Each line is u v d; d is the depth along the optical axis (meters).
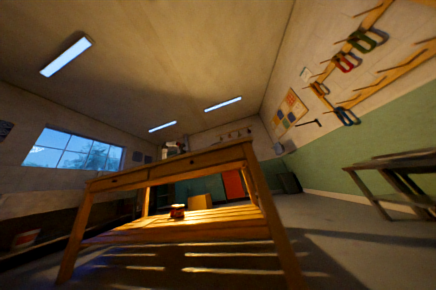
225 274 0.639
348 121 1.120
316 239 0.798
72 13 1.193
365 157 1.111
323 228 0.918
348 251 0.645
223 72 2.137
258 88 2.687
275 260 0.675
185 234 0.742
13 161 1.566
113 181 0.991
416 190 0.847
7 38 1.281
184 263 0.795
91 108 2.409
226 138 3.830
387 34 0.783
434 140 0.717
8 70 1.556
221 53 1.814
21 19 1.174
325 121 1.431
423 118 0.734
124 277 0.762
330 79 1.233
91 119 2.654
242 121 3.869
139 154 3.765
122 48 1.541
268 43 1.792
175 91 2.362
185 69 1.960
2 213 1.147
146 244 1.211
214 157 0.774
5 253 1.191
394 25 0.746
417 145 0.787
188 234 0.734
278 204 1.810
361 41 0.917
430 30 0.636
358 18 0.898
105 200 2.034
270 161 3.080
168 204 3.597
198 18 1.390
